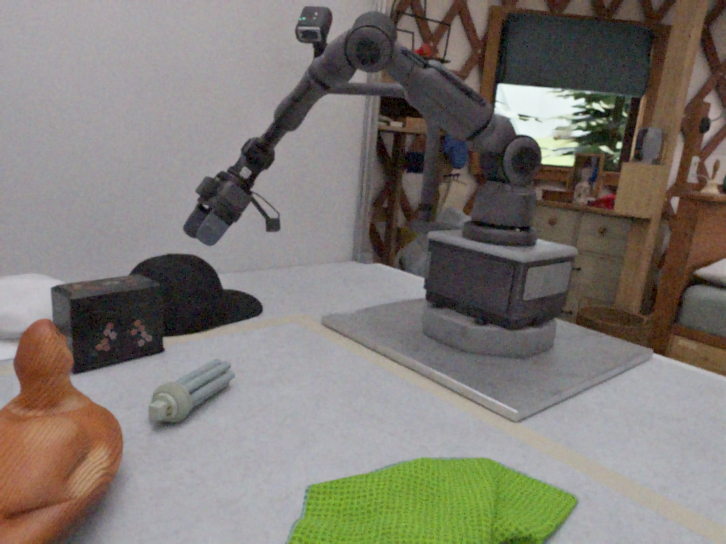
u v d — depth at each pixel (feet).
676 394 2.701
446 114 2.723
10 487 1.260
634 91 10.626
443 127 2.797
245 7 3.883
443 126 2.788
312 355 2.800
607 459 2.050
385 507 1.543
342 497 1.622
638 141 7.416
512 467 1.944
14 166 3.207
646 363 3.096
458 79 2.633
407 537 1.400
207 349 2.762
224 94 3.939
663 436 2.264
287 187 4.486
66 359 1.547
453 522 1.498
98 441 1.531
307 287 4.080
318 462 1.874
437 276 3.131
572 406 2.470
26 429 1.408
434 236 3.119
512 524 1.539
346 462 1.888
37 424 1.430
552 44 10.348
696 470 2.027
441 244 3.099
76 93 3.324
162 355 2.643
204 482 1.715
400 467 1.709
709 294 7.862
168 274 2.908
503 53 10.534
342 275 4.541
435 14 10.165
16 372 1.516
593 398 2.573
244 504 1.629
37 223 3.358
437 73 2.613
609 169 11.394
